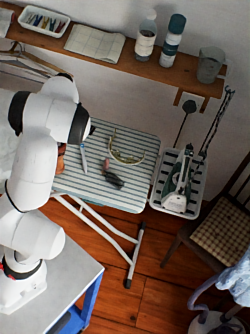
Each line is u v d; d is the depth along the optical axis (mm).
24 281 1479
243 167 2197
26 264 1395
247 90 1924
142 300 2490
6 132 1906
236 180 2281
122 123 2299
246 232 2217
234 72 1863
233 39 1736
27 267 1421
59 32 1800
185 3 1662
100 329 2380
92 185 1833
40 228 1269
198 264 2644
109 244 2633
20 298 1534
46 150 1161
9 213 1234
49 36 1786
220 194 2374
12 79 2233
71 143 1239
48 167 1183
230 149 2258
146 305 2479
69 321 2167
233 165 2354
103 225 2690
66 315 2081
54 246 1269
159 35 1805
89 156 1903
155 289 2532
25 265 1400
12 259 1376
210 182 2525
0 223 1253
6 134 1901
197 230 2199
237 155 2282
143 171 1901
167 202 1774
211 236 2179
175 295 2530
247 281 1537
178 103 1837
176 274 2594
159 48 1836
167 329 2427
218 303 2363
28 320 1509
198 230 2195
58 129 1206
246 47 1751
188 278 2591
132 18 1772
